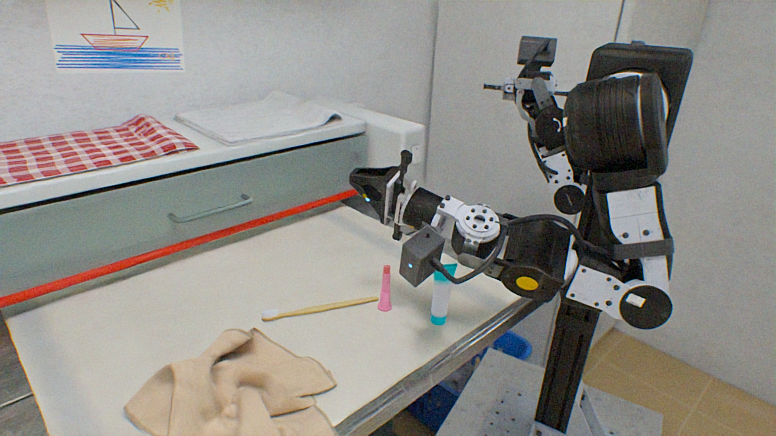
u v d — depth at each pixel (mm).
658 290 566
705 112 1642
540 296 617
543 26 1336
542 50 914
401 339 714
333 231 1020
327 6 1308
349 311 773
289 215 1017
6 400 589
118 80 1018
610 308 588
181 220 827
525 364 1198
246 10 1158
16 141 859
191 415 547
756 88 1526
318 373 628
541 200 1488
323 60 1357
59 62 937
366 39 1437
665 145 557
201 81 1140
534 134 886
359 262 909
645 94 513
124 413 574
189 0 1063
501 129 1523
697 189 1723
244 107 1138
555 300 1551
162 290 805
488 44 1475
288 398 570
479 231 607
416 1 1525
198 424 550
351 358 675
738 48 1531
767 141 1542
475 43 1507
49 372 630
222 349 630
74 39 942
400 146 1053
